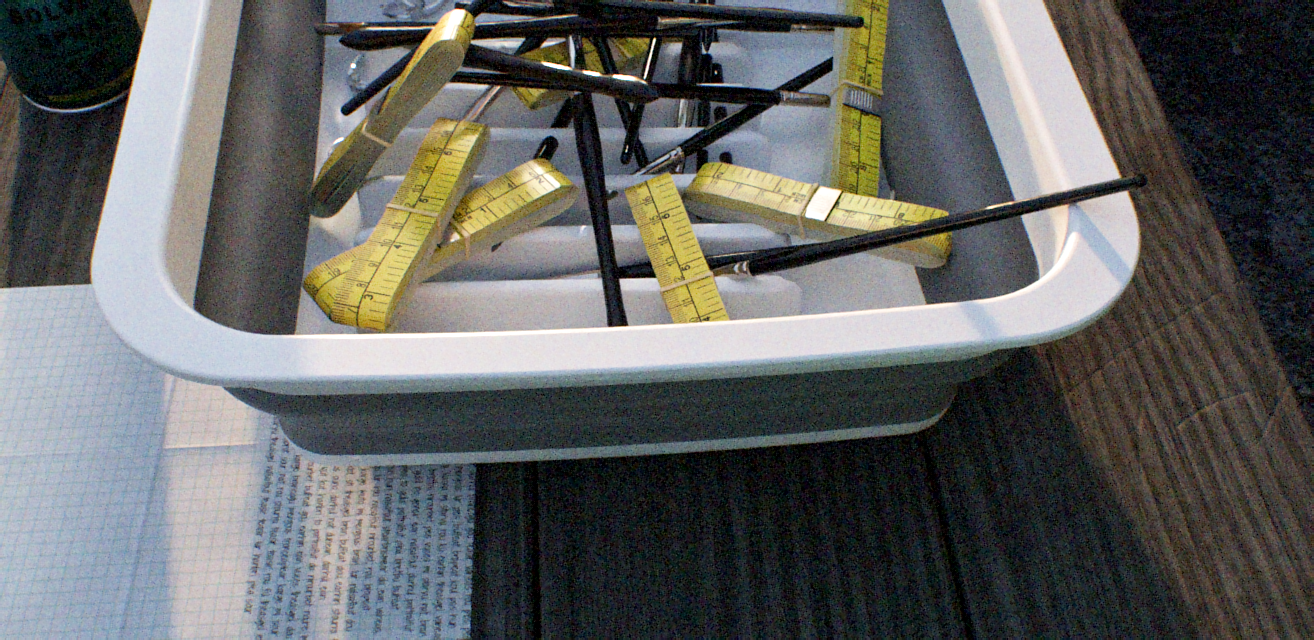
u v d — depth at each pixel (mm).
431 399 411
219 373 375
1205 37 1943
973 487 484
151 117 441
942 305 396
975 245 482
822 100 563
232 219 475
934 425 501
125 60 616
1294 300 1629
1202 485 483
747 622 452
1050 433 498
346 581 465
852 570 464
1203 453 491
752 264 496
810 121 592
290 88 538
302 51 560
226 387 418
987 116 490
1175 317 532
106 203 416
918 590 459
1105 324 530
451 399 412
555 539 474
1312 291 1638
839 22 456
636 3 514
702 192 524
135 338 382
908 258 499
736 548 470
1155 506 477
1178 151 591
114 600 462
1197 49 1927
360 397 409
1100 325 530
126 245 405
